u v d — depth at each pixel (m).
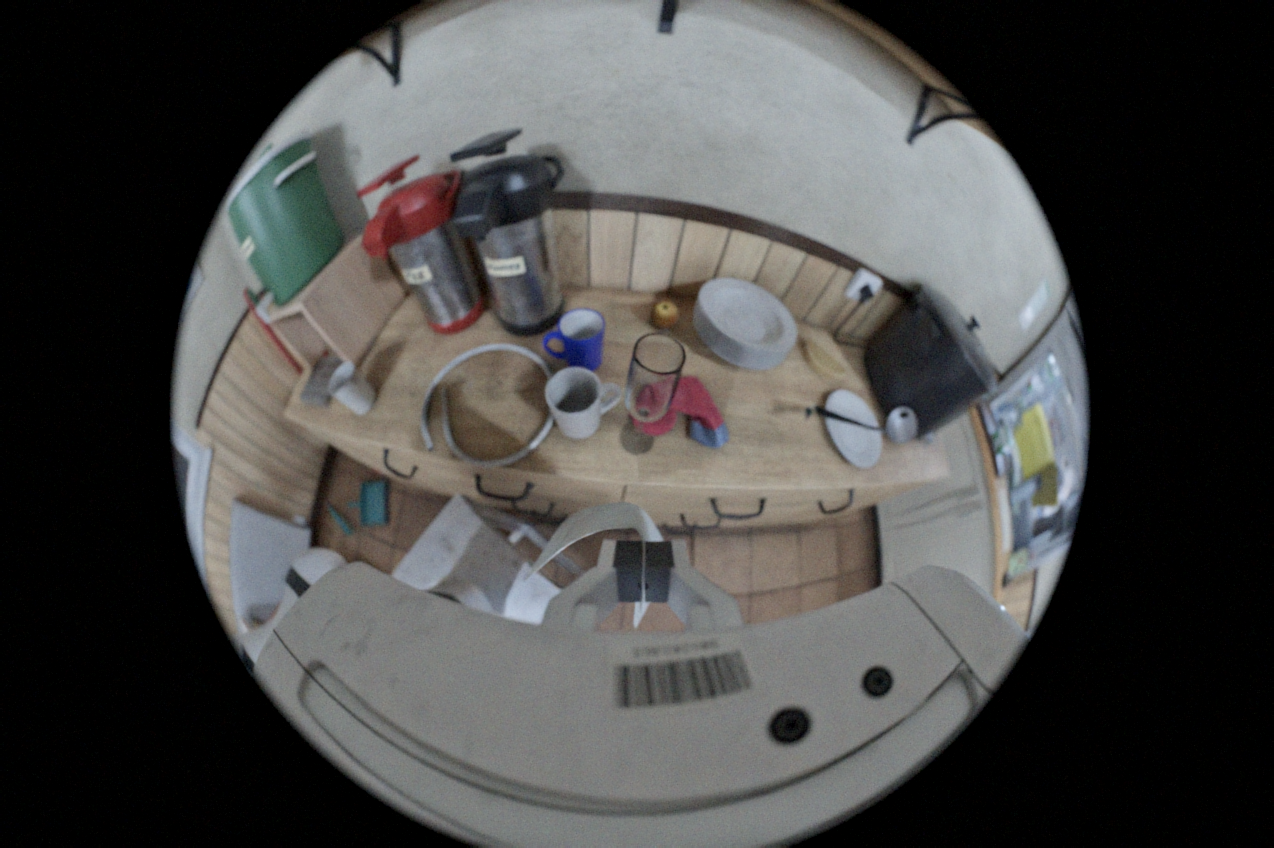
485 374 0.486
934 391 0.367
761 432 0.476
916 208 0.262
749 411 0.495
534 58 0.163
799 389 0.534
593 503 0.703
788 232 0.436
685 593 0.071
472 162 0.331
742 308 0.552
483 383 0.476
